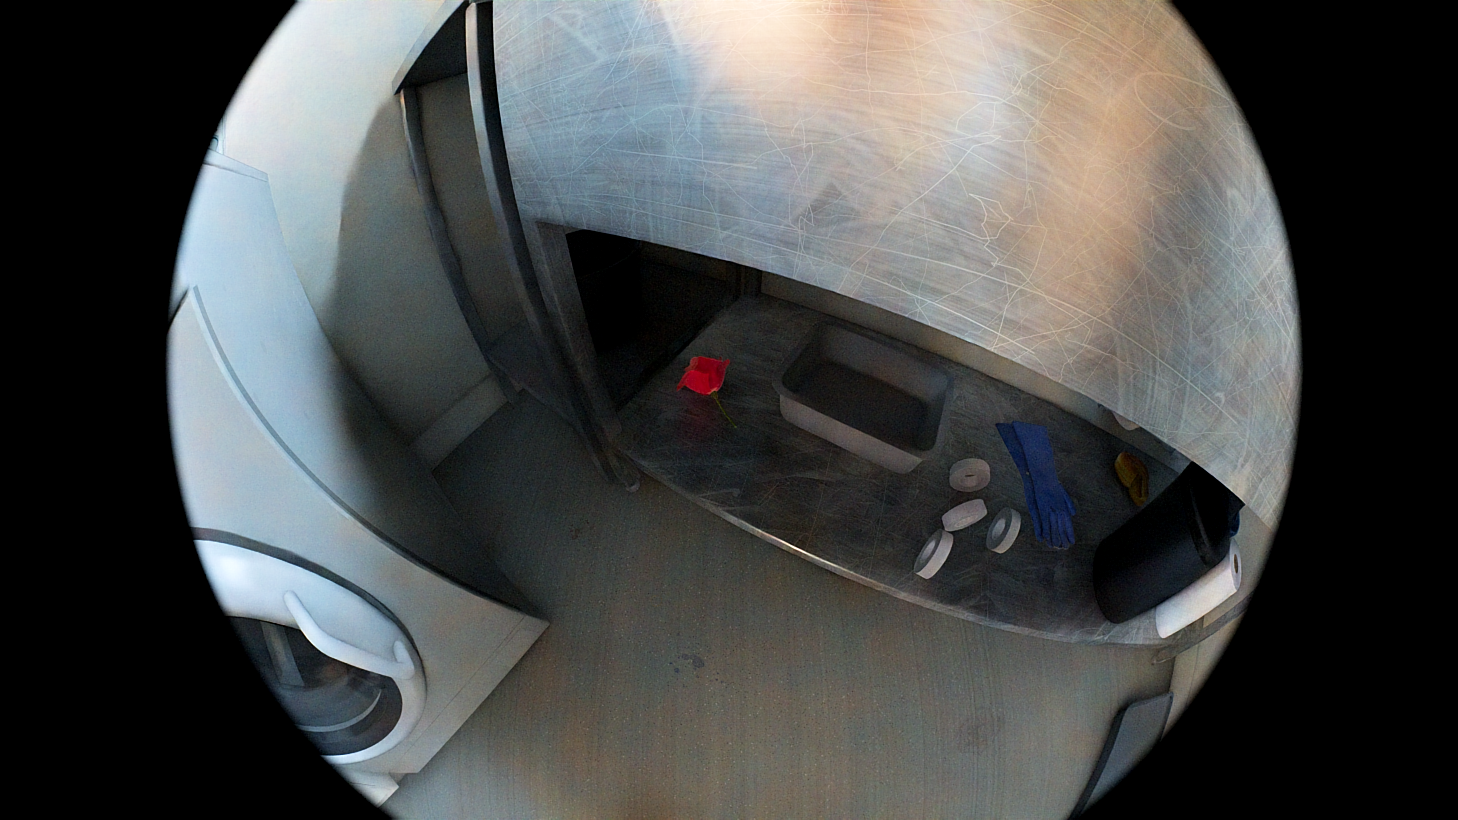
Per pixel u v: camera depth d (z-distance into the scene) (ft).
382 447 1.253
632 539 2.067
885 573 1.334
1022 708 0.899
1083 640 0.775
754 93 0.431
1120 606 0.711
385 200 1.320
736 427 1.980
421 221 1.645
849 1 0.273
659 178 0.617
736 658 1.523
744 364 2.373
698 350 2.472
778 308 2.888
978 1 0.184
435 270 1.898
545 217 0.877
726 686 1.390
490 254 2.295
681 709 1.268
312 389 0.642
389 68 0.814
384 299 1.575
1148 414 0.313
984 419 1.998
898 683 1.315
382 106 0.947
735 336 2.597
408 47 0.831
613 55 0.473
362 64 0.605
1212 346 0.165
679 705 1.286
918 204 0.420
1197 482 0.478
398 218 1.469
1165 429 0.289
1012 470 1.682
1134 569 0.714
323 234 0.965
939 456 1.805
